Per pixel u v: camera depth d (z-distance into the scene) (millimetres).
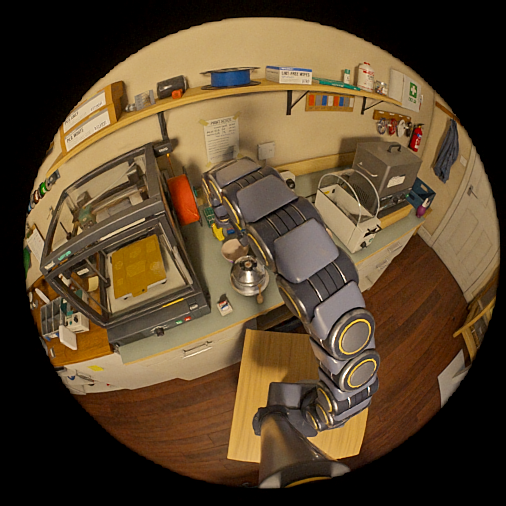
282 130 923
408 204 940
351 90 625
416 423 872
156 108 435
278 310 1058
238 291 714
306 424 335
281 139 962
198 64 516
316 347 215
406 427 888
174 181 564
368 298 1682
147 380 1042
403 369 1268
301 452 85
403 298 1659
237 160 260
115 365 703
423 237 2075
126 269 652
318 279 178
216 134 800
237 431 457
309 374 569
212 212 985
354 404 205
